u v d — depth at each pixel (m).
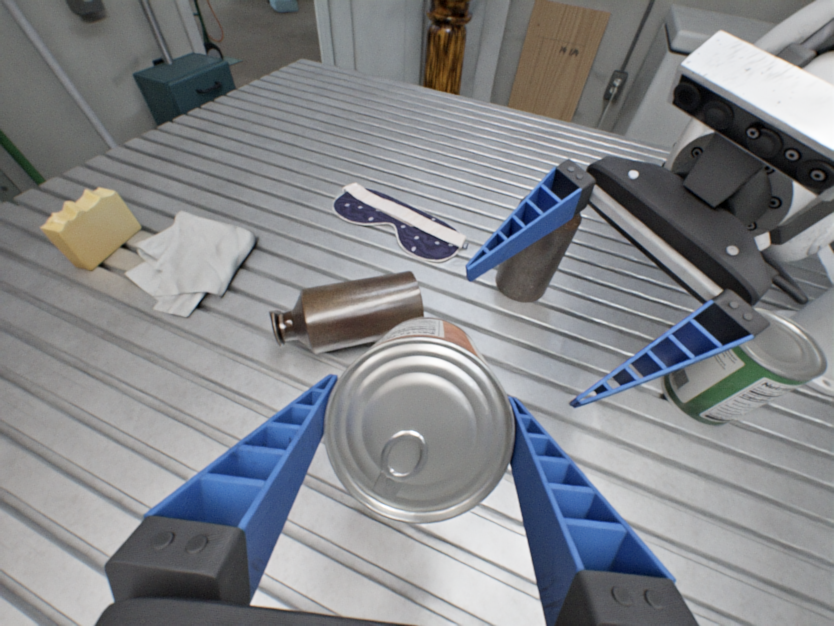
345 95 0.813
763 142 0.156
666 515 0.309
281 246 0.485
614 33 1.661
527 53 1.809
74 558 0.259
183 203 0.527
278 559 0.269
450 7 1.412
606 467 0.332
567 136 0.767
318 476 0.308
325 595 0.258
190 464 0.306
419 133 0.722
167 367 0.374
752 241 0.191
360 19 1.865
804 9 0.229
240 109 0.741
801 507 0.321
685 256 0.207
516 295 0.446
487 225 0.548
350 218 0.525
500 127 0.768
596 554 0.108
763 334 0.309
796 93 0.146
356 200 0.552
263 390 0.354
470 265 0.226
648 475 0.330
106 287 0.418
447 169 0.642
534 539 0.120
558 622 0.096
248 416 0.336
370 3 1.798
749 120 0.156
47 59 0.843
